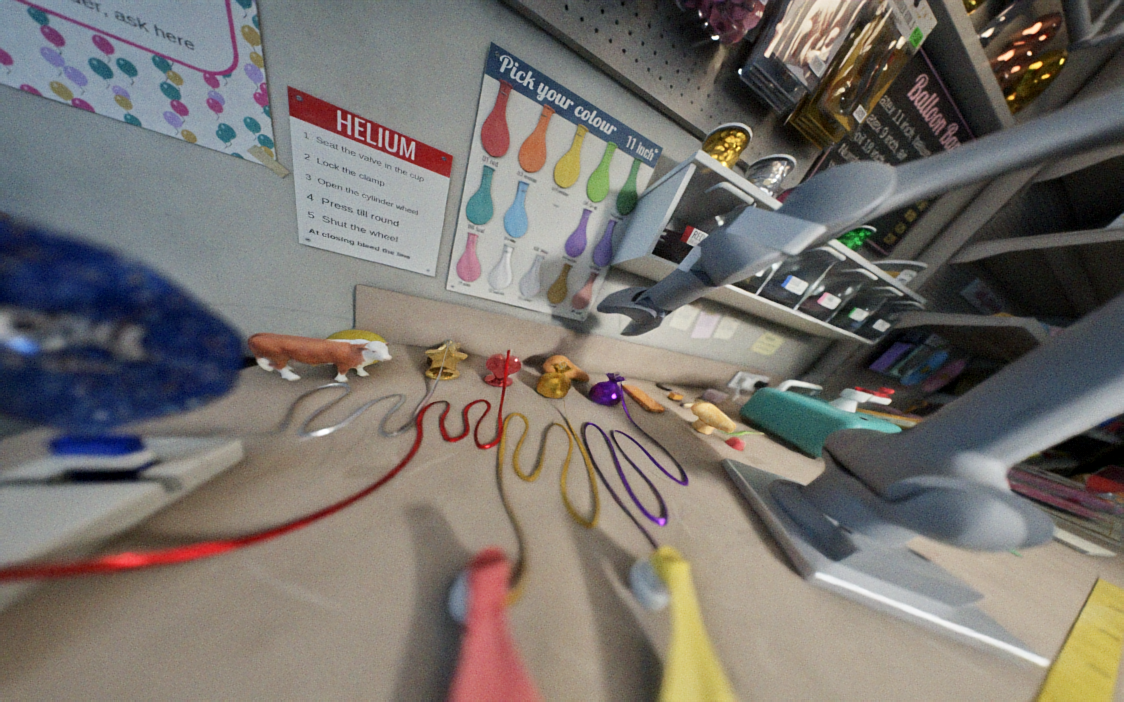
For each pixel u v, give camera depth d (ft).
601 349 1.902
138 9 0.793
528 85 1.088
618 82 1.176
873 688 0.394
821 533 0.644
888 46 1.145
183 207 1.038
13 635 0.255
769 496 0.795
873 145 1.618
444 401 0.945
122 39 0.812
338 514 0.450
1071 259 1.932
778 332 2.423
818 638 0.447
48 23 0.769
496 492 0.587
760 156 1.464
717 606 0.458
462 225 1.296
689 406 1.645
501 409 0.979
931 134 1.681
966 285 2.449
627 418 1.232
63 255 0.257
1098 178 1.919
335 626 0.316
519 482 0.636
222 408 0.630
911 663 0.445
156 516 0.381
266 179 1.056
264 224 1.126
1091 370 0.452
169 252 1.097
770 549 0.626
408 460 0.609
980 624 0.519
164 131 0.926
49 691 0.232
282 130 0.998
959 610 0.541
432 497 0.531
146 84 0.866
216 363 0.342
